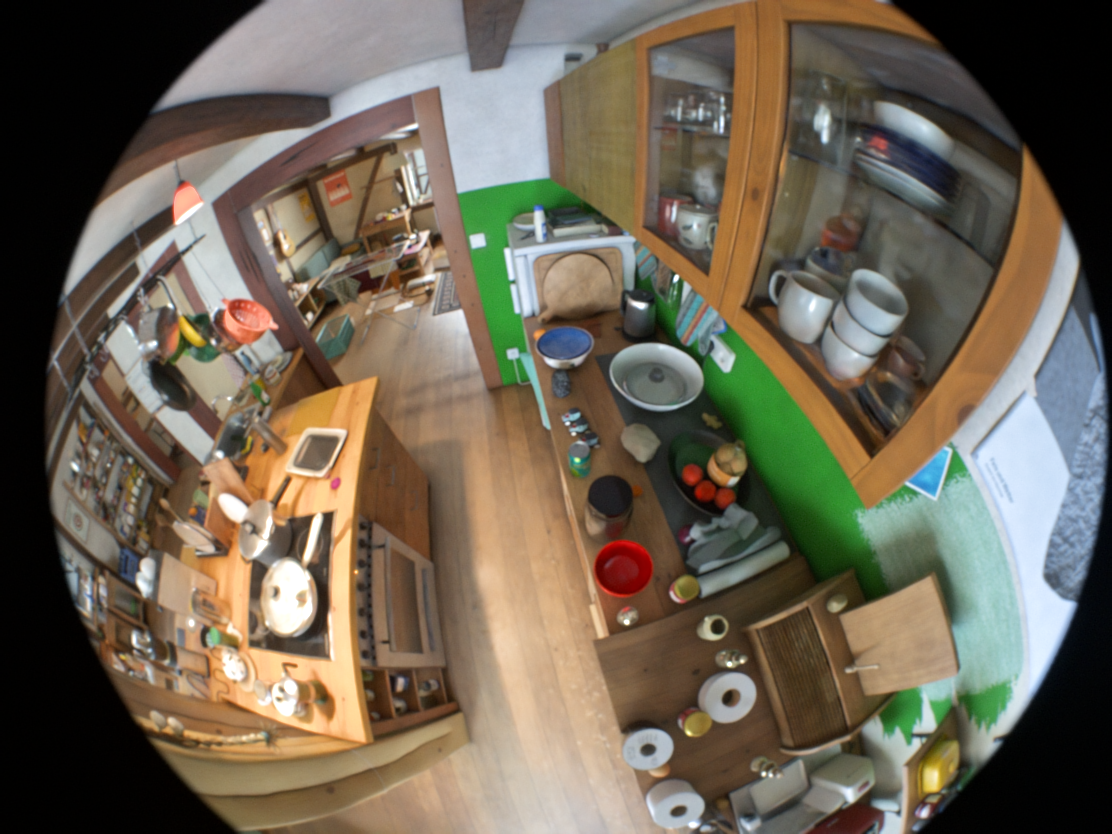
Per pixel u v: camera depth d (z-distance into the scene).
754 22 0.118
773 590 0.726
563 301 1.486
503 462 2.185
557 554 1.781
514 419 2.418
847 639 0.465
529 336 1.498
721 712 0.504
